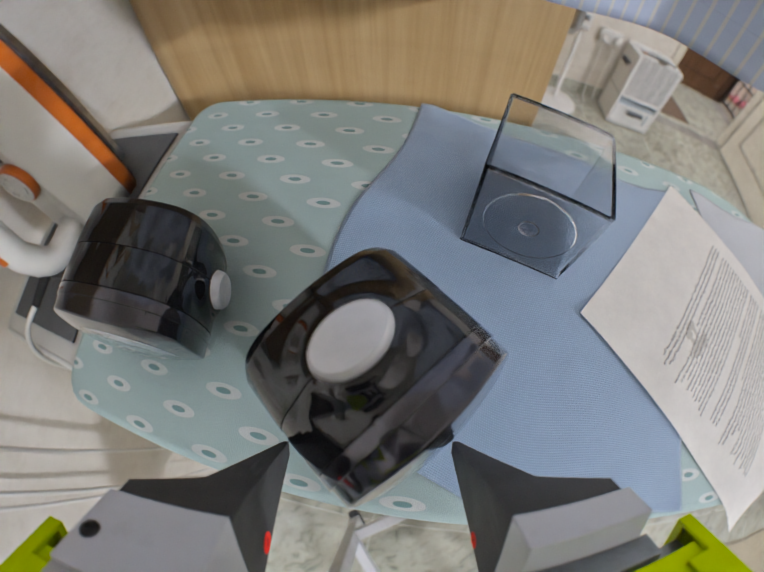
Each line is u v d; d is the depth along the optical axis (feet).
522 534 0.189
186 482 0.244
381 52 1.176
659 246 0.735
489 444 0.571
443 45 1.097
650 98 4.343
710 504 0.464
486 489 0.271
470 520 0.305
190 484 0.242
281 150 0.872
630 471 0.521
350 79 1.329
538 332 0.653
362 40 1.131
